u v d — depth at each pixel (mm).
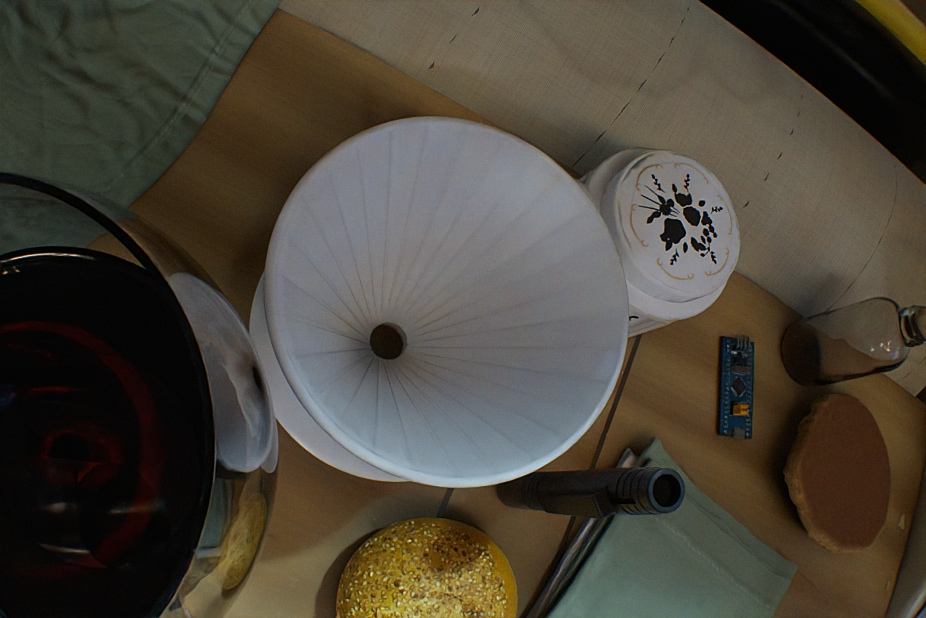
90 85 307
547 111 369
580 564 328
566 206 253
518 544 334
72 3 309
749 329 402
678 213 303
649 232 297
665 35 373
